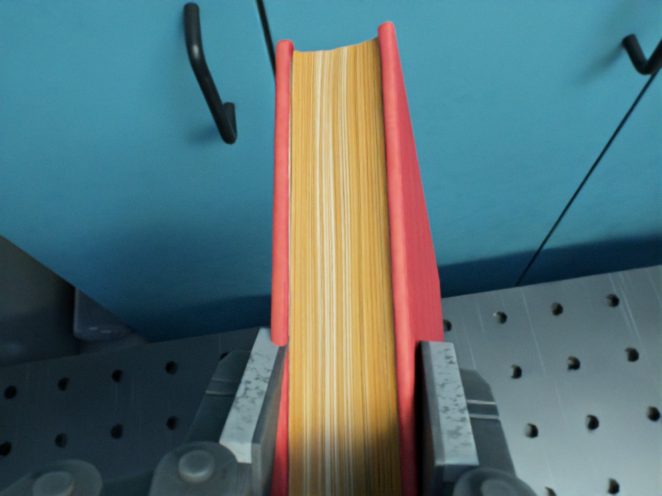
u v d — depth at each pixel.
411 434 0.103
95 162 0.488
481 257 0.816
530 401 0.490
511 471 0.092
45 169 0.488
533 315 0.519
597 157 0.598
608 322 0.511
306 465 0.109
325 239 0.125
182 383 0.522
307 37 0.391
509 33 0.414
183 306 0.833
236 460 0.085
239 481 0.088
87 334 1.302
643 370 0.492
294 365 0.116
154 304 0.810
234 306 0.863
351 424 0.110
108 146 0.471
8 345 1.075
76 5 0.344
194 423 0.099
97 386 0.527
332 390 0.113
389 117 0.127
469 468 0.088
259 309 0.891
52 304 1.259
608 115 0.529
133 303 0.796
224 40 0.384
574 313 0.516
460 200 0.645
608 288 0.523
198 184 0.541
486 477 0.084
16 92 0.402
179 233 0.626
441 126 0.508
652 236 0.831
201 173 0.525
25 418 0.522
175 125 0.458
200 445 0.088
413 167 0.168
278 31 0.383
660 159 0.621
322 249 0.124
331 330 0.117
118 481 0.087
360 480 0.106
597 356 0.500
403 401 0.105
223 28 0.375
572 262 0.888
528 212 0.699
